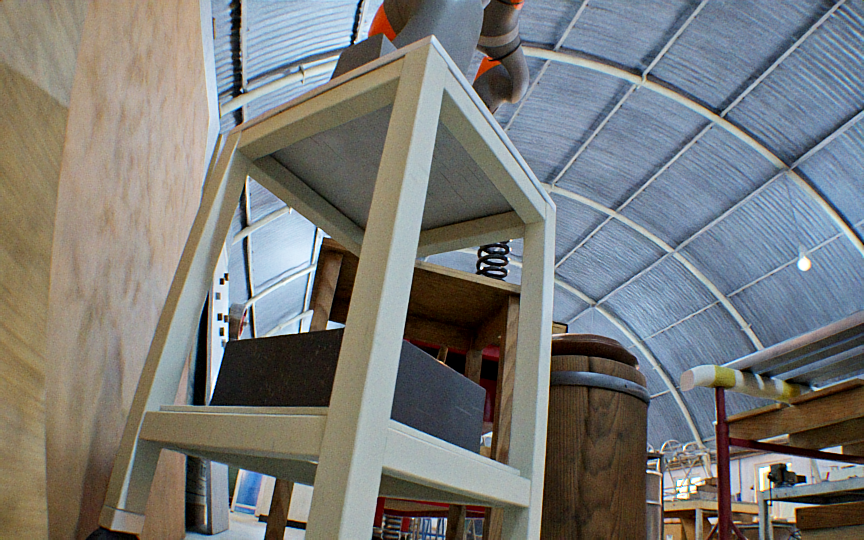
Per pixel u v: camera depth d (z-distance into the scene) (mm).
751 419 1816
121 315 851
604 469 1298
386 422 445
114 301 809
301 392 568
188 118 1470
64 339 592
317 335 594
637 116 6871
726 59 5764
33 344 341
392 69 626
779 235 7238
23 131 338
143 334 1010
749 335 8361
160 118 1099
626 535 1251
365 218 969
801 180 6370
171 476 1260
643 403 1445
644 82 6161
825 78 5432
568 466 1303
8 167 313
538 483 681
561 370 1418
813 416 1560
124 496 559
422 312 1612
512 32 1411
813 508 992
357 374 440
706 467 9957
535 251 822
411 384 585
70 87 445
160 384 623
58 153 414
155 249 1114
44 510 320
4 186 306
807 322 7570
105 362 758
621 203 8418
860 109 5445
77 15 457
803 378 1903
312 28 4557
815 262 7033
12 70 315
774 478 4955
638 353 10968
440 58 616
